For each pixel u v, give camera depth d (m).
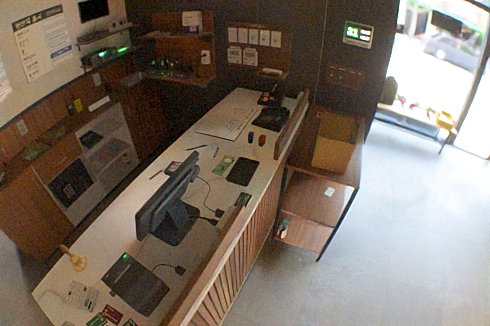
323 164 1.192
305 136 1.437
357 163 1.236
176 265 0.814
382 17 1.160
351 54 1.422
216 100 2.221
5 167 1.253
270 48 1.668
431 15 1.974
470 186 2.129
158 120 2.587
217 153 1.321
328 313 1.353
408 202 2.073
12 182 1.144
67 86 1.720
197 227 0.952
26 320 1.055
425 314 1.156
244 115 1.610
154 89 2.373
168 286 0.745
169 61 1.966
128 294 0.601
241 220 0.932
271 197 1.459
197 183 1.147
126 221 0.962
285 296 1.492
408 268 1.517
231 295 1.271
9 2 0.889
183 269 0.729
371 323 1.229
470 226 1.682
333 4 1.267
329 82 1.614
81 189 1.833
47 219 1.489
